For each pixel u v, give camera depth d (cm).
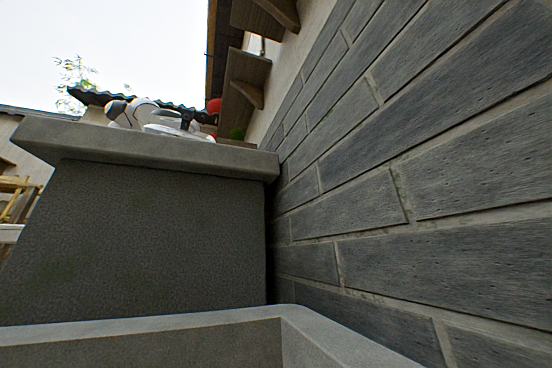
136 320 18.9
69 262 27.4
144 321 18.7
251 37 121.4
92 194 32.4
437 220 13.5
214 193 40.5
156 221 34.2
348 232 22.2
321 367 13.0
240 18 52.6
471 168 11.8
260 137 72.2
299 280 32.1
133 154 34.3
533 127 9.4
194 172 41.4
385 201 17.8
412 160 15.7
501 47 10.9
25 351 13.3
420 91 15.6
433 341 12.5
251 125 94.3
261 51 82.0
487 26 11.8
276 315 20.8
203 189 40.0
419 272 14.1
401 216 16.1
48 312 24.4
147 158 35.2
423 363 12.9
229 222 38.9
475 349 10.5
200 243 35.2
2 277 24.2
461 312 11.4
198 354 16.8
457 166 12.6
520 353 8.9
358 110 22.8
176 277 31.5
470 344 10.7
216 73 271.7
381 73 19.8
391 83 18.5
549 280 8.4
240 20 53.0
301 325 17.7
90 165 34.3
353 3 25.8
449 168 13.0
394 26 18.7
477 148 11.6
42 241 27.3
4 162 223.3
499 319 9.8
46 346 13.8
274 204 48.4
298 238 34.0
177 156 37.1
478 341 10.4
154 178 37.5
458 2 13.3
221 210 39.4
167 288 30.4
